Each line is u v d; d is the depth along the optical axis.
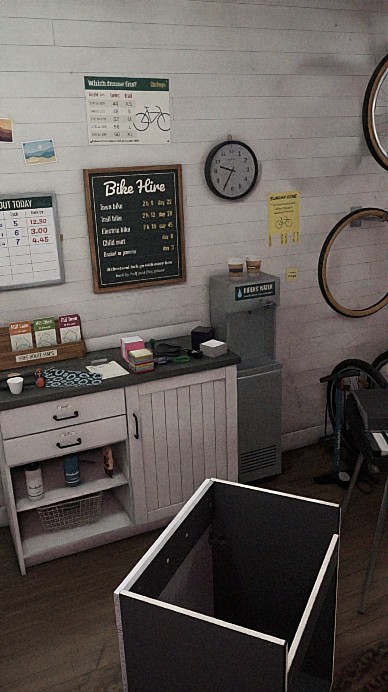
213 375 2.920
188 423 2.946
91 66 2.744
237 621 2.158
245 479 3.410
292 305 3.574
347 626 2.445
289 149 3.277
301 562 1.960
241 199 3.243
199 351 2.955
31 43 2.617
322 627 2.004
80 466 3.085
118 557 2.915
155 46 2.836
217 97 3.029
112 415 2.754
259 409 3.312
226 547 2.075
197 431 2.981
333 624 1.981
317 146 3.344
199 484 3.078
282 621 2.070
